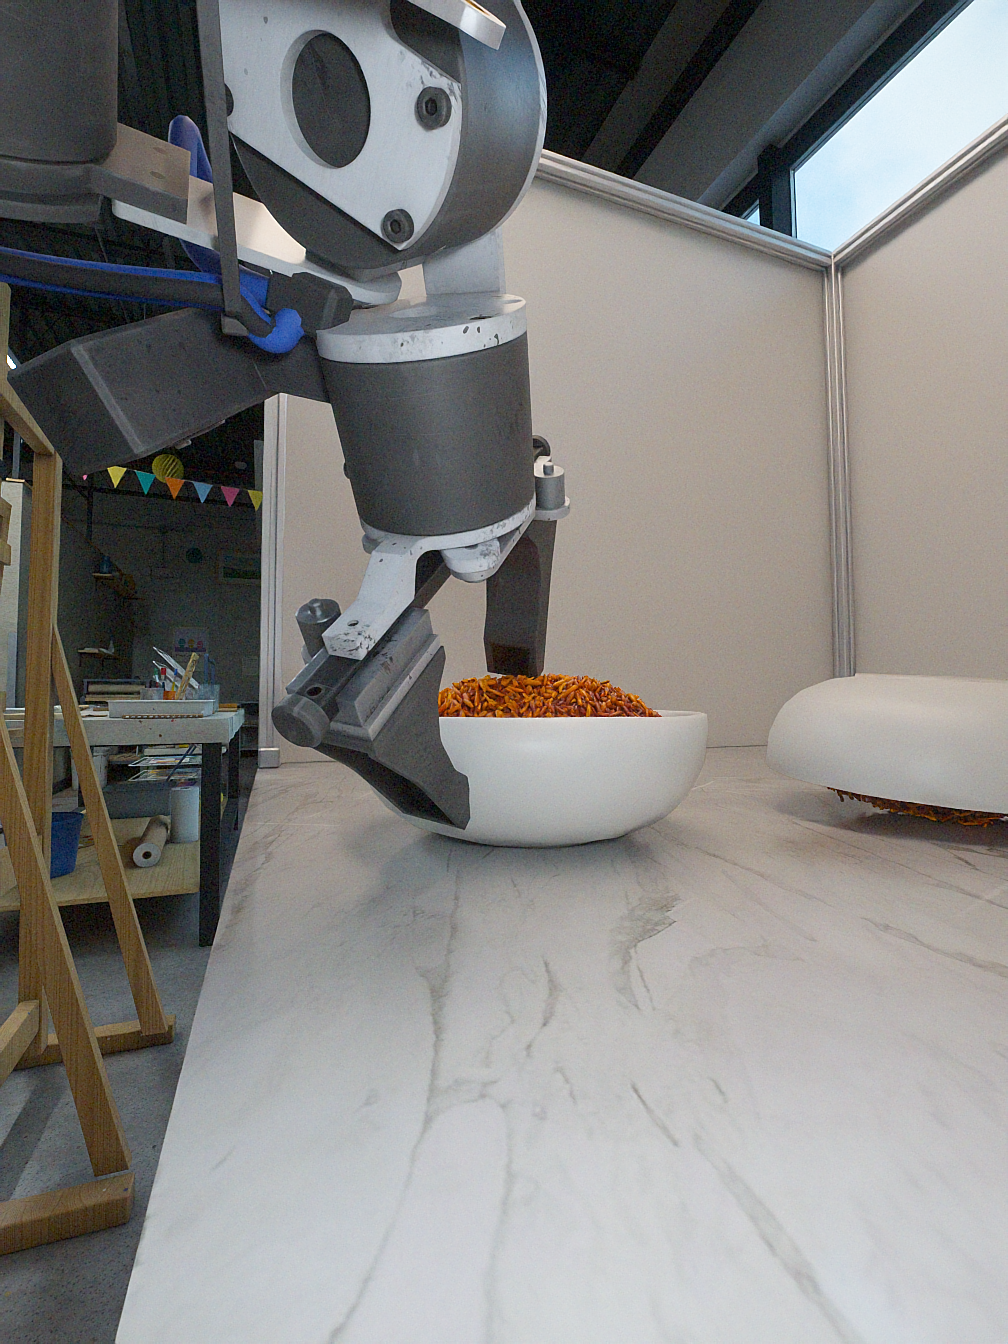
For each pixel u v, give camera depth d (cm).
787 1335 5.9
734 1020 11.8
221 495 879.2
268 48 11.2
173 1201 7.5
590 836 23.4
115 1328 77.3
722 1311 6.1
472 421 15.2
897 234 78.1
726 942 15.6
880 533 80.2
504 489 16.8
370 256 13.3
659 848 25.5
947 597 72.0
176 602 844.0
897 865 22.7
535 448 25.6
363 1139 8.6
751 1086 9.8
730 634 78.4
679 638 75.6
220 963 14.4
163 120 320.3
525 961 14.5
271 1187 7.7
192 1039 11.1
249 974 13.8
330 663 15.1
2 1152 107.9
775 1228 7.1
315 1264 6.7
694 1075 10.1
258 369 17.0
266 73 11.5
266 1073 10.1
